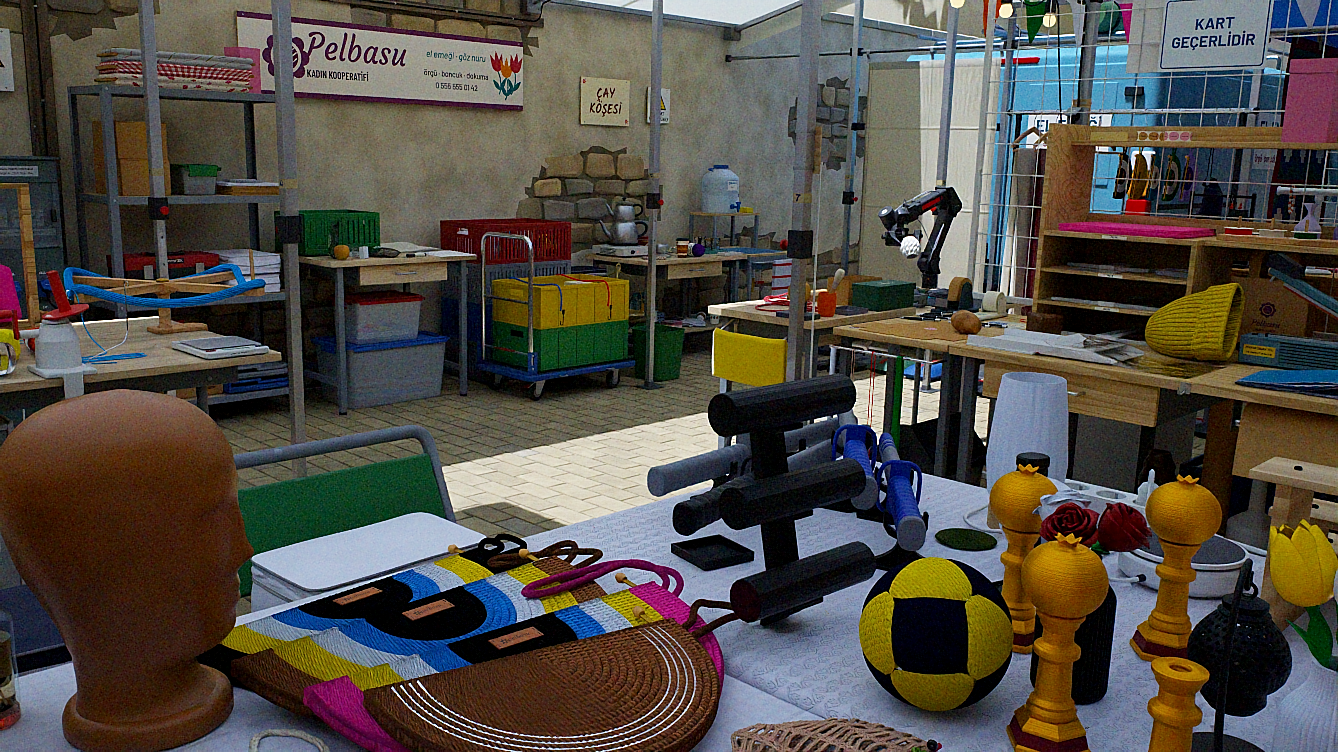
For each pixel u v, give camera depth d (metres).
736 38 7.604
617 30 6.944
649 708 0.948
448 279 6.193
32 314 2.703
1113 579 1.343
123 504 0.872
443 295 6.237
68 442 0.869
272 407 5.415
